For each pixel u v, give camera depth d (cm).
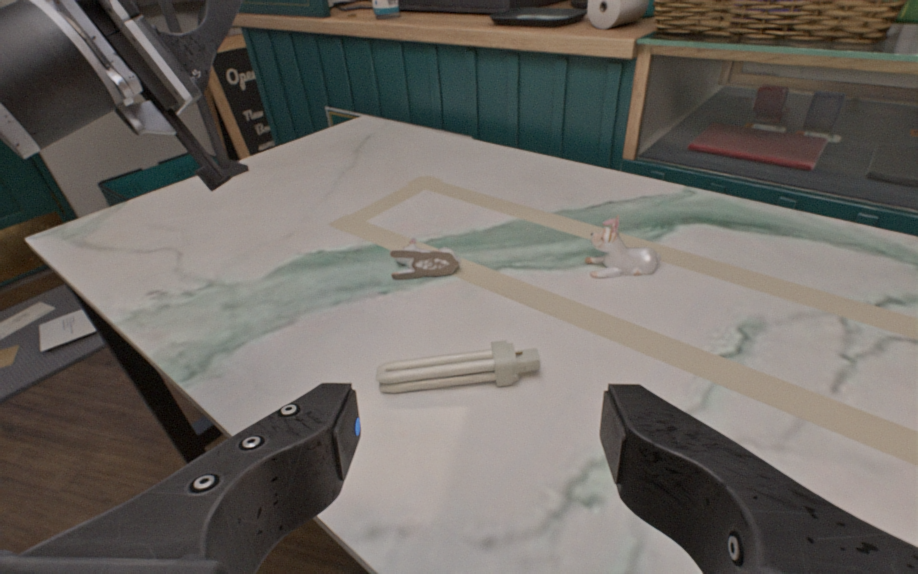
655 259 58.0
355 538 35.1
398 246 67.6
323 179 88.2
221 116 218.2
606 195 76.5
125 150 215.7
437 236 69.2
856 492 35.6
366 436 42.2
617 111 85.8
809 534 8.0
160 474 125.5
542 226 69.8
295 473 10.8
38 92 22.5
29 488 124.5
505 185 81.6
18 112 22.2
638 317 52.7
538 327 52.3
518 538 34.4
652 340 49.7
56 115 23.5
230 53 200.0
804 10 79.1
